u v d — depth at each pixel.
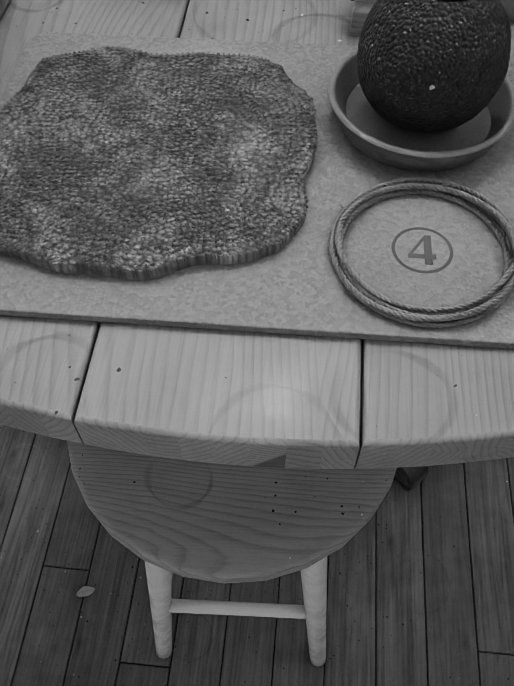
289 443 0.332
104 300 0.372
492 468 1.287
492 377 0.352
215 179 0.414
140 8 0.541
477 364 0.356
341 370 0.354
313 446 0.333
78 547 1.206
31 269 0.384
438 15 0.370
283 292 0.375
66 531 1.222
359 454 0.340
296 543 0.587
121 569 1.185
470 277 0.381
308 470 0.625
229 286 0.377
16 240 0.387
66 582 1.173
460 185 0.409
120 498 0.609
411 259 0.388
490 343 0.358
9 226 0.391
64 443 1.318
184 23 0.531
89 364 0.360
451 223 0.403
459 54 0.373
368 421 0.338
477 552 1.199
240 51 0.499
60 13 0.538
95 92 0.461
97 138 0.435
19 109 0.451
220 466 0.629
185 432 0.335
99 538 1.215
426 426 0.336
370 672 1.093
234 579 0.577
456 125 0.416
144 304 0.371
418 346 0.362
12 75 0.483
